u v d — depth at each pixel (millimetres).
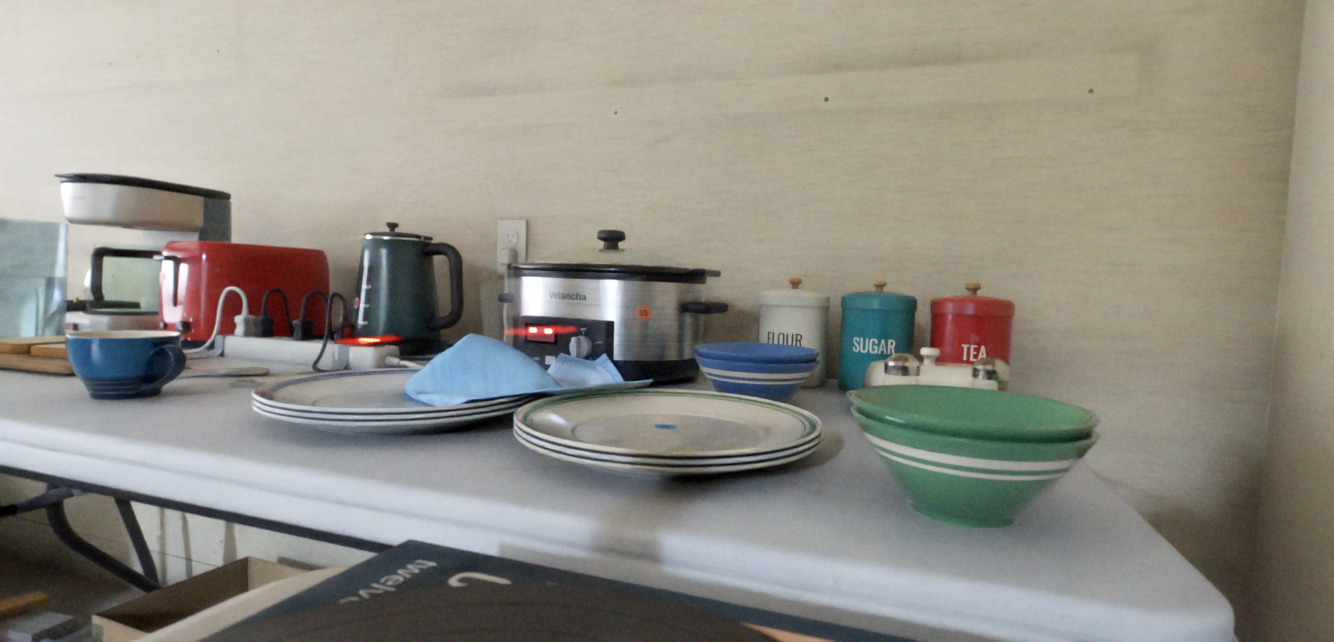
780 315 965
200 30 1597
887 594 336
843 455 571
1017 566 347
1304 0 906
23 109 1834
